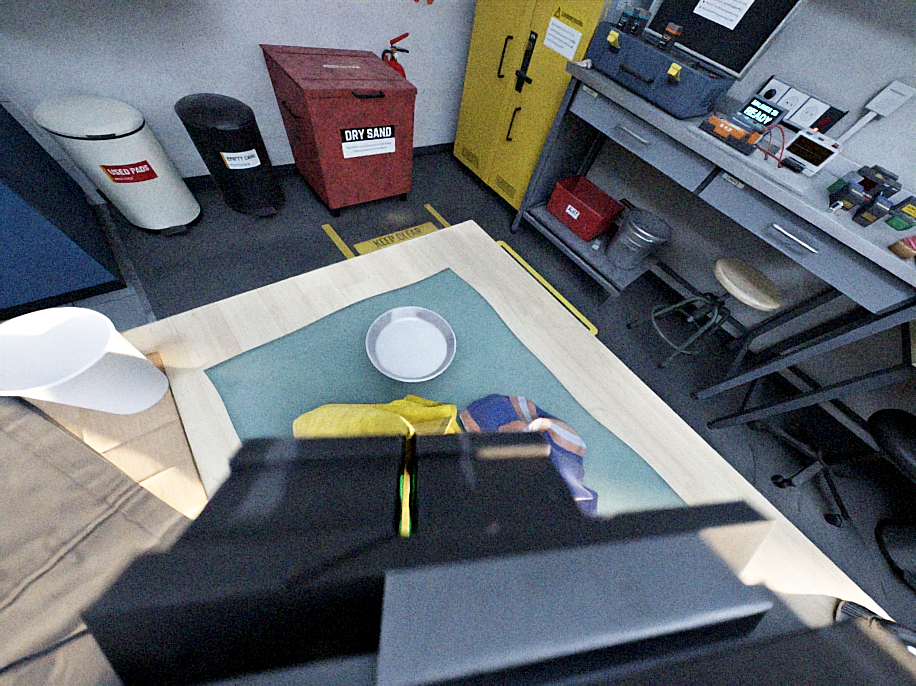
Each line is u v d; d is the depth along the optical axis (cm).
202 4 112.8
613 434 35.4
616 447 34.5
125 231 130.5
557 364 39.6
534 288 46.8
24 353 20.4
